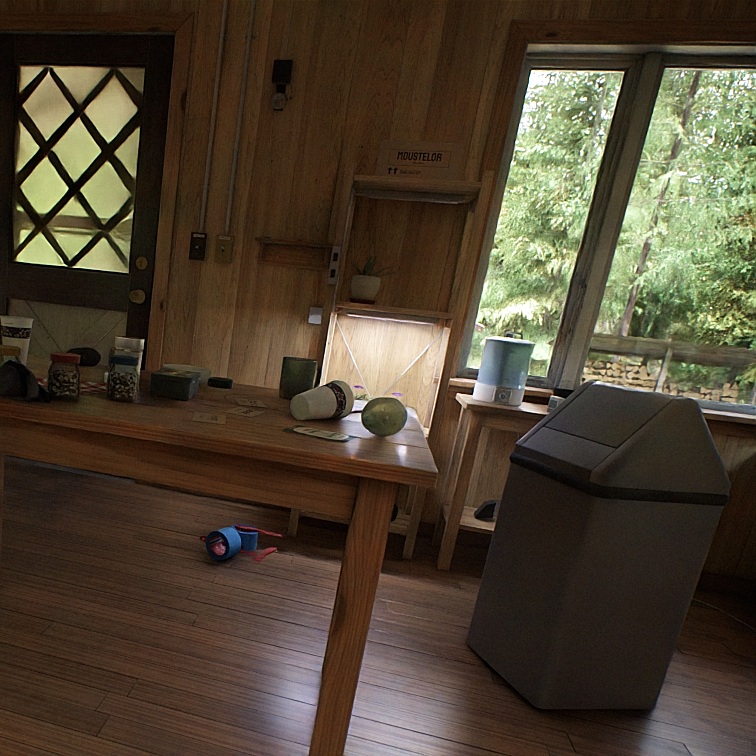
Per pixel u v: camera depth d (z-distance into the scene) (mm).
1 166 3177
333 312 2570
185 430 1060
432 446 2574
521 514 1793
